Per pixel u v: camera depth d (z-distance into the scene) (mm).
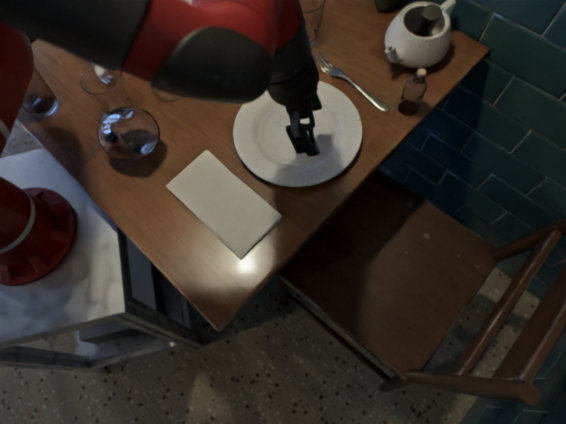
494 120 978
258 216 727
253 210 733
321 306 954
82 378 1374
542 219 1092
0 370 1403
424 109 800
